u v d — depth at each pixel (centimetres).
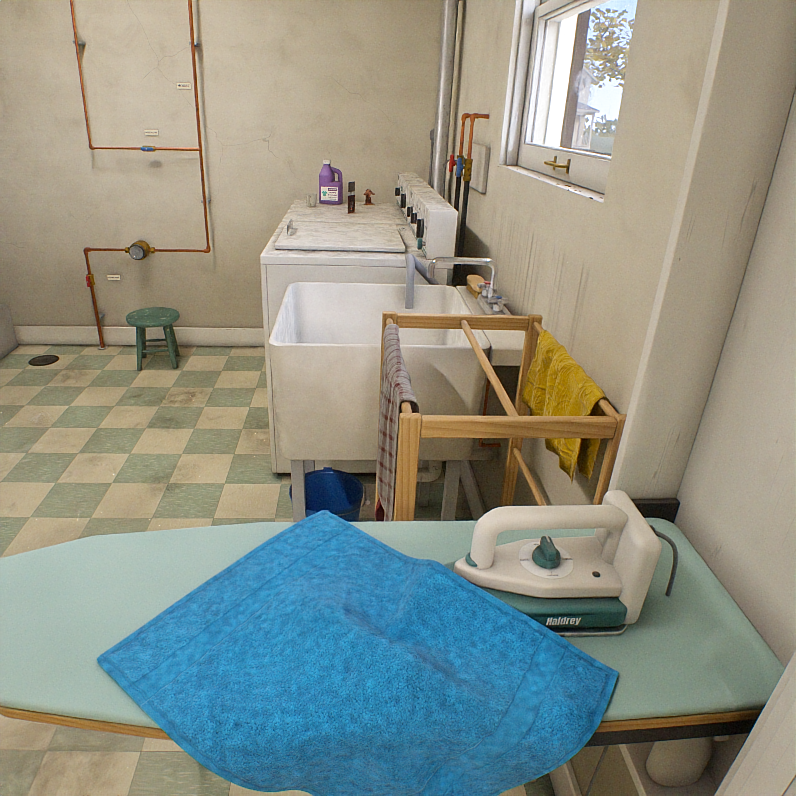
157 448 259.6
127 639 60.1
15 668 56.3
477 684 57.1
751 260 69.8
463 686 55.7
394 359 109.9
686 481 83.7
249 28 296.1
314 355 143.6
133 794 126.8
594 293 119.1
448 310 198.5
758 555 68.1
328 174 310.1
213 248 346.3
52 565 69.7
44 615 62.7
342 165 330.4
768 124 63.1
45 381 315.7
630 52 102.1
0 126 307.3
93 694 54.4
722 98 61.6
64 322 359.8
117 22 290.0
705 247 69.1
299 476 162.9
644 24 96.8
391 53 306.2
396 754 53.7
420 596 64.2
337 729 52.7
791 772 42.6
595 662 59.8
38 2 282.6
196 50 298.9
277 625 62.4
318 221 268.4
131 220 335.5
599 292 116.7
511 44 178.8
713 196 66.4
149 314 331.4
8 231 332.6
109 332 363.1
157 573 69.6
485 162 208.3
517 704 55.4
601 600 63.4
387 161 331.1
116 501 223.6
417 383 149.2
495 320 134.2
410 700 53.6
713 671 59.8
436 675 55.3
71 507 218.7
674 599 69.2
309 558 72.8
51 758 132.6
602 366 115.3
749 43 59.2
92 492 227.9
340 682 55.3
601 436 91.0
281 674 57.2
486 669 59.0
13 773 128.5
